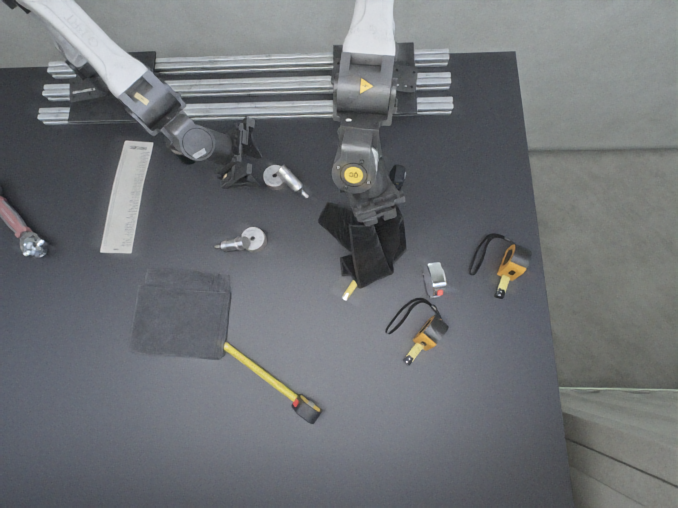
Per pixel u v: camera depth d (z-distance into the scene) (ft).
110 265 2.883
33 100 3.260
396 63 3.040
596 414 3.232
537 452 2.456
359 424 2.544
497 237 2.791
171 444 2.568
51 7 1.779
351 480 2.468
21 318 2.819
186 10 3.601
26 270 2.905
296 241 2.859
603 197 5.880
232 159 2.347
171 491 2.501
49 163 3.111
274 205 2.935
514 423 2.502
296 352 2.671
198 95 3.159
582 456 2.942
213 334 2.693
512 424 2.501
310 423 2.559
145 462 2.550
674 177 5.902
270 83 3.094
